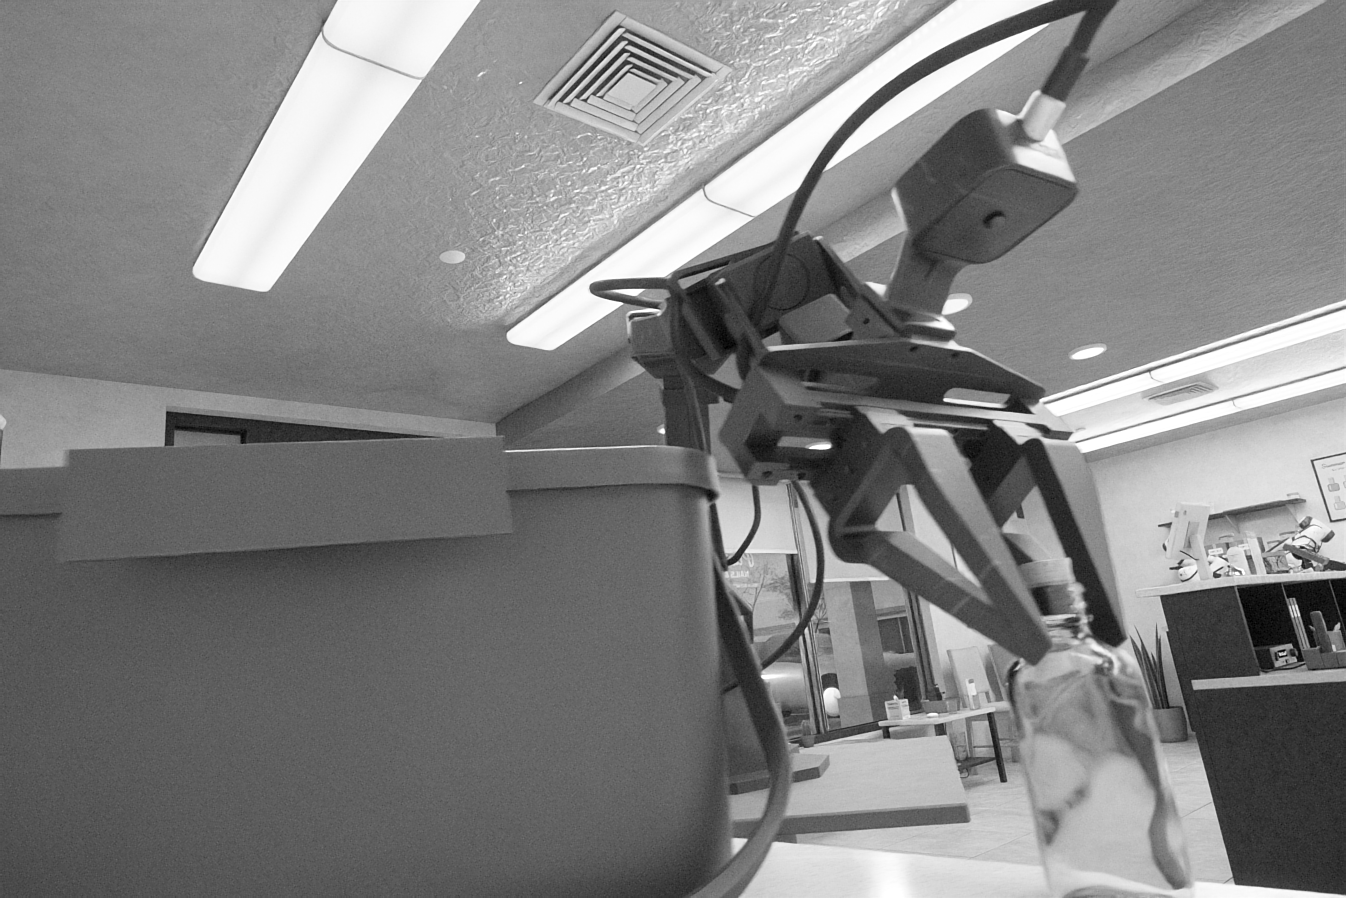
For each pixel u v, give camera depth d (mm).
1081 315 3619
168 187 2316
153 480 213
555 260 2959
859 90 2169
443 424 4459
